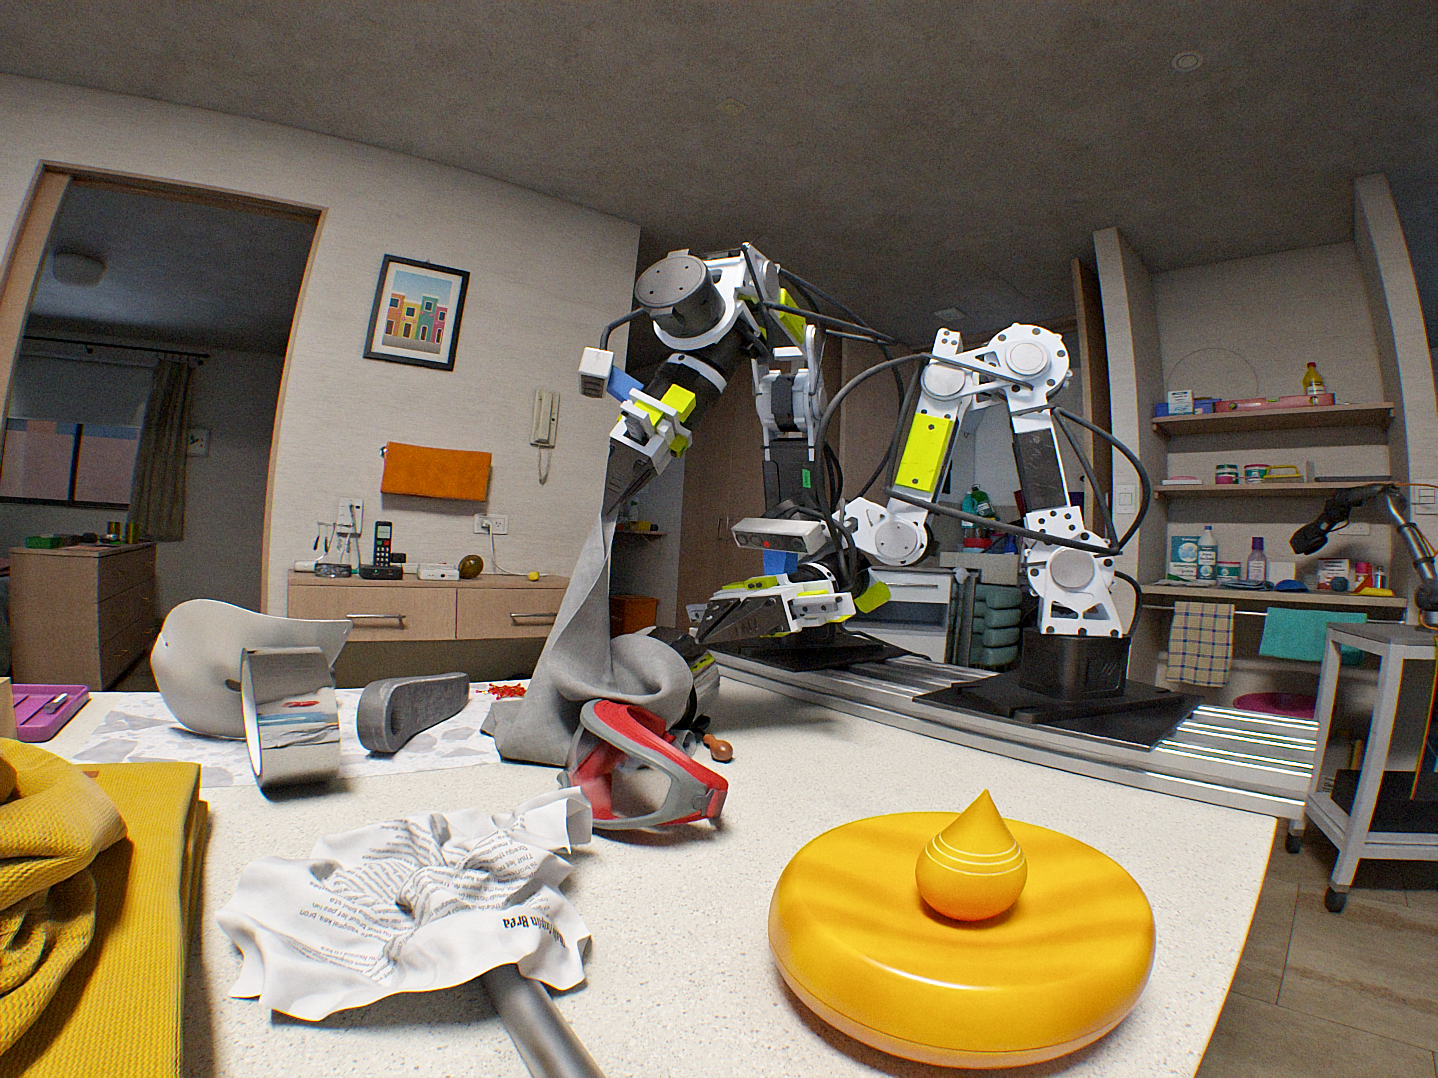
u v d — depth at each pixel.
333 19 1.049
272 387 4.049
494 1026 0.165
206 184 1.338
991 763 0.480
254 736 0.359
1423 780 0.987
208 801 0.290
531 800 0.302
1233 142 1.300
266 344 3.768
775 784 0.439
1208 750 0.377
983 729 0.523
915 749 0.524
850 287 2.891
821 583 0.538
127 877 0.154
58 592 1.746
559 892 0.251
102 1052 0.081
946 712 0.549
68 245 1.905
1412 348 1.195
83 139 1.069
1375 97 0.921
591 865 0.300
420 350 1.825
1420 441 1.193
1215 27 0.908
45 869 0.106
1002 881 0.191
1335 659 1.239
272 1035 0.134
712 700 0.546
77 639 1.790
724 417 3.769
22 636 1.634
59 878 0.111
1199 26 0.921
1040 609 0.589
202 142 1.303
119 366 3.271
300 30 1.062
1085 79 1.218
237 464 3.908
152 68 1.049
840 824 0.368
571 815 0.308
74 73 0.966
